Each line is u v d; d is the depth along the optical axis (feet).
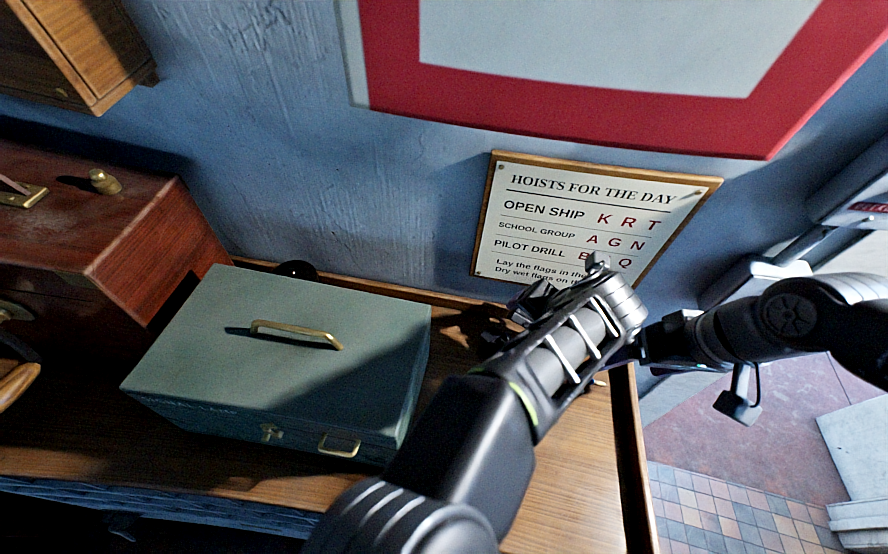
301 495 2.066
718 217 1.859
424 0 1.162
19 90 1.493
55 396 2.298
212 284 2.041
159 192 1.953
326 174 2.039
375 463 2.101
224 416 1.865
